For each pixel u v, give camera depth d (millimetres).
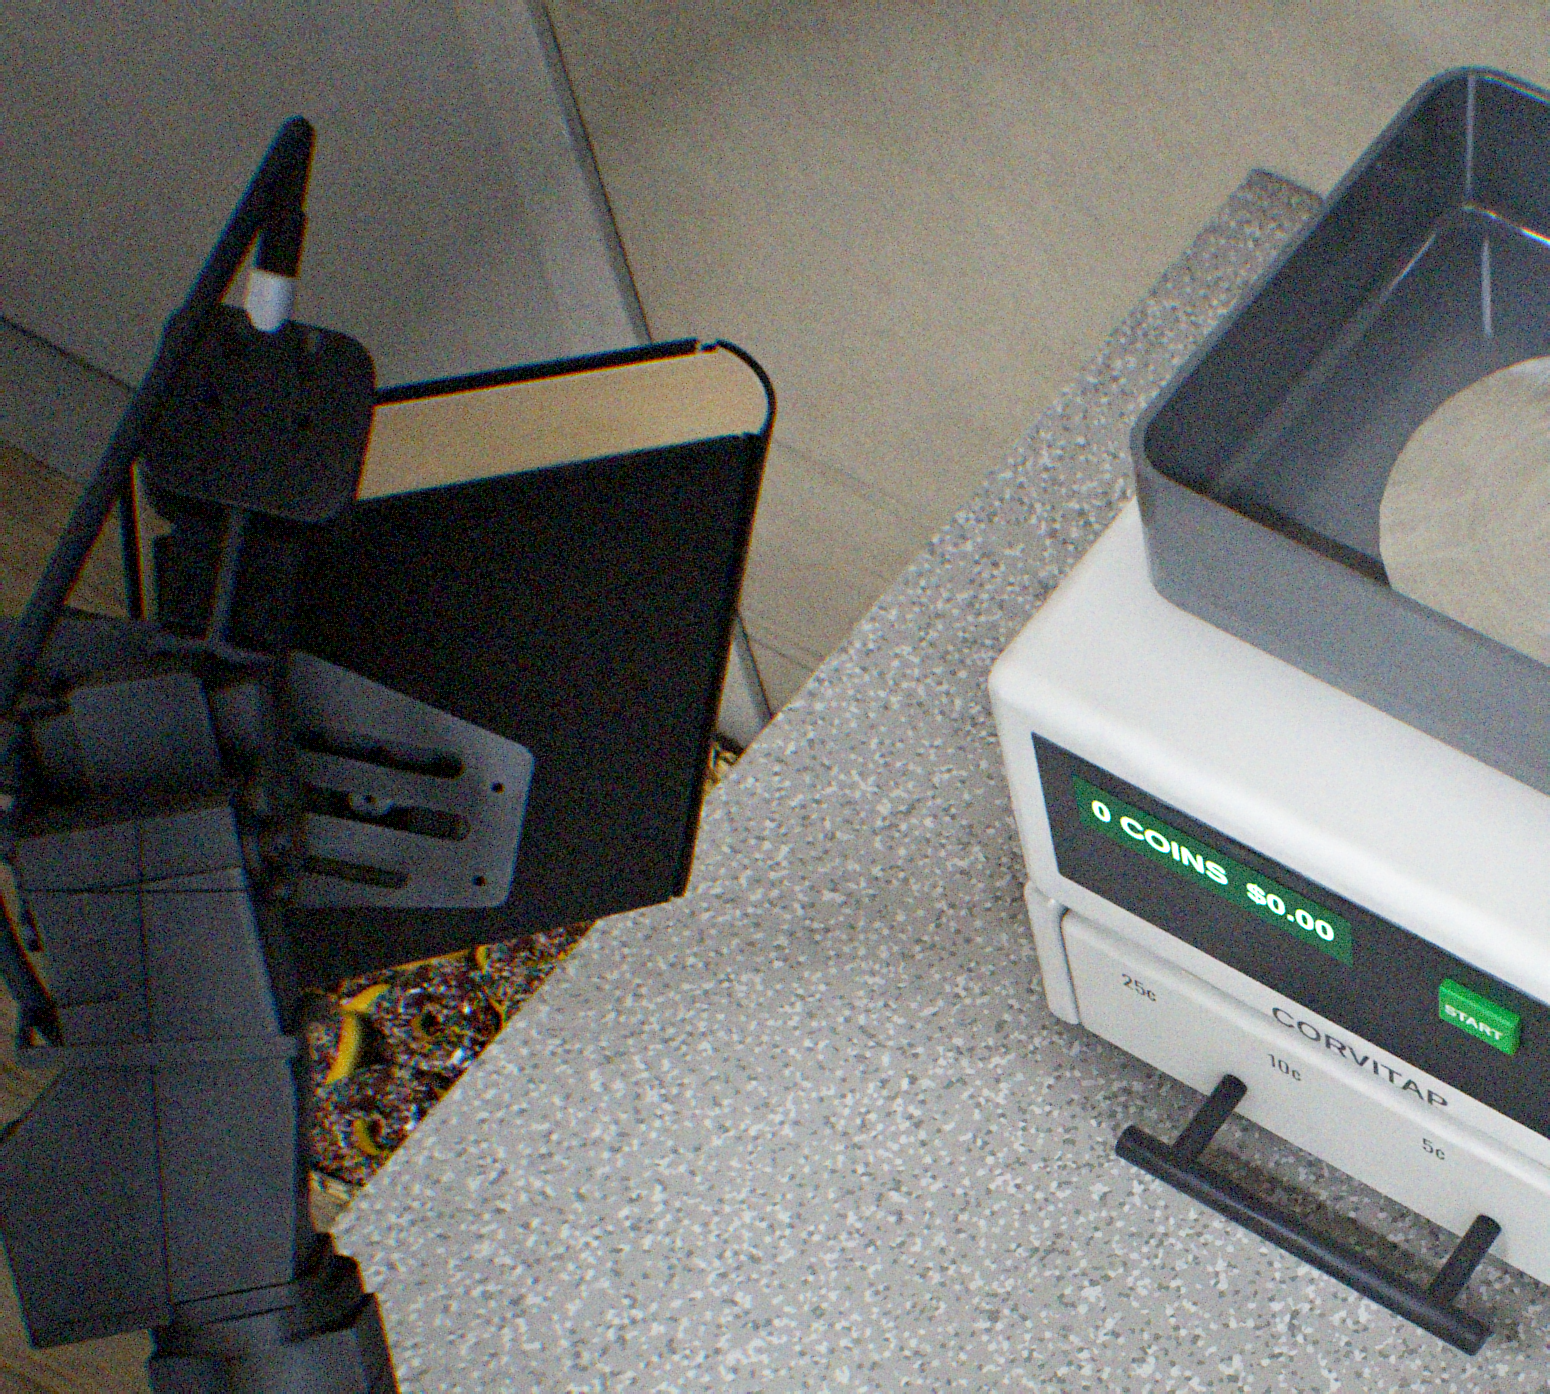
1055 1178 1118
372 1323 730
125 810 678
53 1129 684
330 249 2089
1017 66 1384
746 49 1490
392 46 1837
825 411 1719
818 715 1213
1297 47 1271
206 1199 694
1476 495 987
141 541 851
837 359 1668
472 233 1961
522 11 1550
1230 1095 1081
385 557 846
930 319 1586
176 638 745
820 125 1505
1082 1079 1136
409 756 812
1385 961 956
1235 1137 1124
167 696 717
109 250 2292
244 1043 687
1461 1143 1027
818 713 1213
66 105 2142
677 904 1174
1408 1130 1040
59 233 2318
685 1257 1106
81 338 2453
